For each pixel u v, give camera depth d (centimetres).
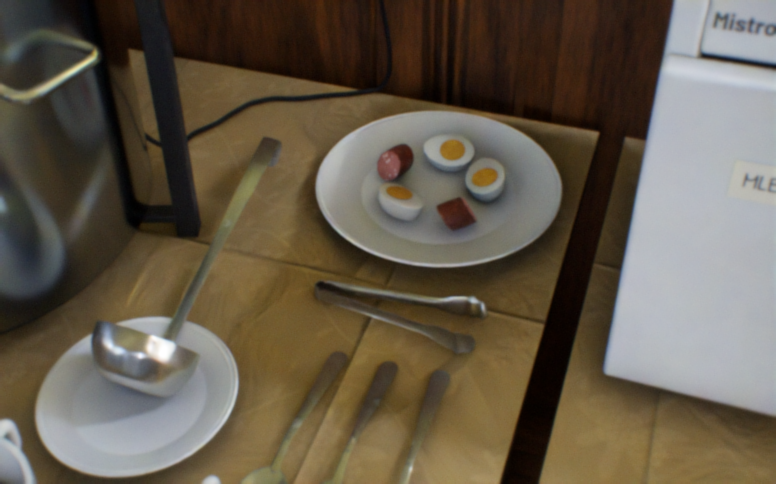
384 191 98.4
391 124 109.6
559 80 113.7
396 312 90.2
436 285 92.8
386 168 102.8
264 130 113.1
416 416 80.9
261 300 91.8
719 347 75.4
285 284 93.3
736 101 62.7
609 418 80.3
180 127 90.6
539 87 115.7
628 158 107.3
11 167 77.1
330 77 124.8
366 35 119.9
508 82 116.0
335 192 101.0
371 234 96.1
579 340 87.0
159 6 82.8
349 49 121.5
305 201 102.9
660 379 79.6
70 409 81.0
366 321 89.4
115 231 90.2
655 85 109.9
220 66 124.2
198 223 98.7
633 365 79.6
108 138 85.9
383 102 117.0
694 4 62.7
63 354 87.1
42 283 84.6
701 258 71.0
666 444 78.2
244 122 114.4
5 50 72.4
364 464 77.4
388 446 78.7
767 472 76.0
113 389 82.6
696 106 63.9
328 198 99.8
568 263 129.8
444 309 89.3
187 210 96.6
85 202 85.0
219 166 108.0
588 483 75.6
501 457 77.6
